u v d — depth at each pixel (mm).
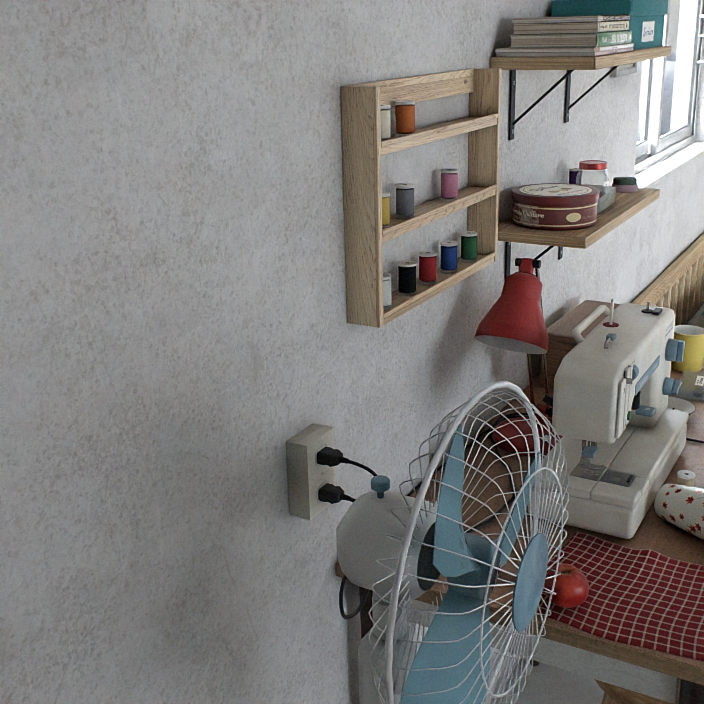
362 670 1116
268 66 1176
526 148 1999
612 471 1617
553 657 1399
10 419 902
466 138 1725
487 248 1775
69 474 979
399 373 1622
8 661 943
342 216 1382
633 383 1560
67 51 898
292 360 1320
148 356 1059
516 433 1902
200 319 1130
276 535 1349
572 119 2237
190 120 1064
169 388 1098
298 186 1271
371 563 1032
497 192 1736
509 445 1870
